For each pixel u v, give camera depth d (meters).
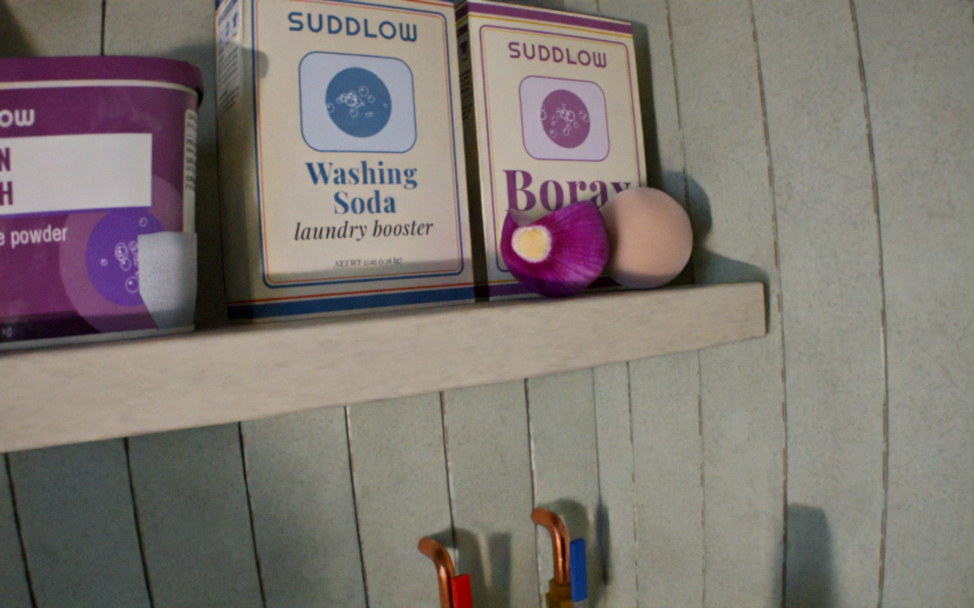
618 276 0.518
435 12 0.483
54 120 0.311
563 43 0.550
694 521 0.645
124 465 0.511
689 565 0.653
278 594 0.573
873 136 0.471
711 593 0.632
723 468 0.613
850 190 0.492
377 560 0.621
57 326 0.318
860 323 0.495
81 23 0.489
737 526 0.603
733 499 0.606
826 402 0.523
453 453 0.662
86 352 0.290
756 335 0.518
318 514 0.594
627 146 0.580
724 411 0.609
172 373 0.310
